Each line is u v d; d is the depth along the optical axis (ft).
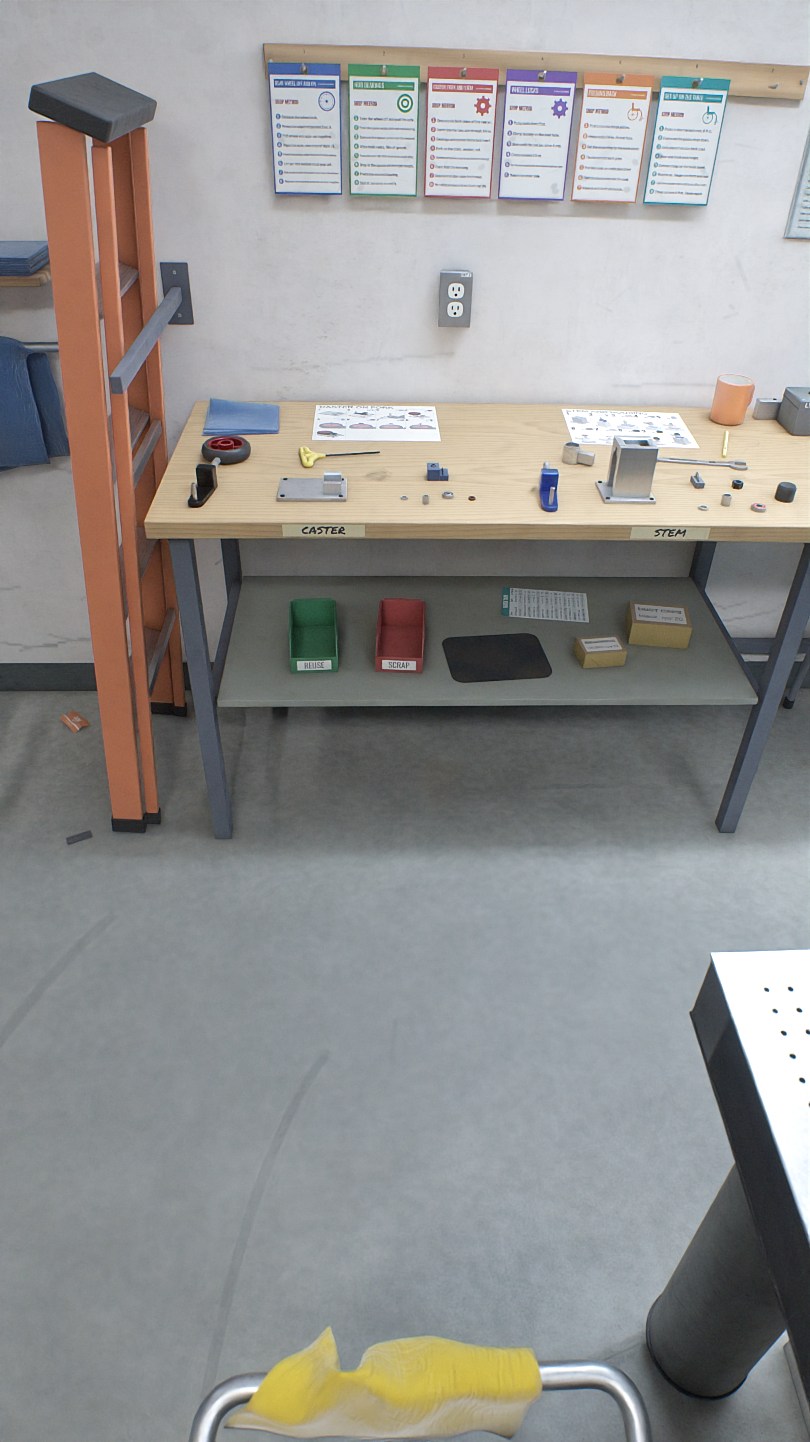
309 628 7.117
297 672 6.658
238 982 6.189
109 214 4.746
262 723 8.393
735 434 6.735
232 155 5.990
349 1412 2.714
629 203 6.274
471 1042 5.882
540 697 6.517
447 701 6.479
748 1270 3.403
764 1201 2.671
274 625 7.161
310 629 7.106
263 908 6.700
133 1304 4.617
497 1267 4.815
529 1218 5.021
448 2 5.512
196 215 6.209
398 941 6.501
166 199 6.137
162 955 6.345
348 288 6.556
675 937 6.590
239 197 6.152
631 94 5.791
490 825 7.439
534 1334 4.565
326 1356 2.732
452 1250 4.878
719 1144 5.378
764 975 3.029
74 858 7.028
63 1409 4.241
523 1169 5.238
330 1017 5.997
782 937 6.610
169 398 6.999
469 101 5.785
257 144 5.957
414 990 6.182
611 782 7.888
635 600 7.615
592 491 5.853
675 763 8.109
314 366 6.897
